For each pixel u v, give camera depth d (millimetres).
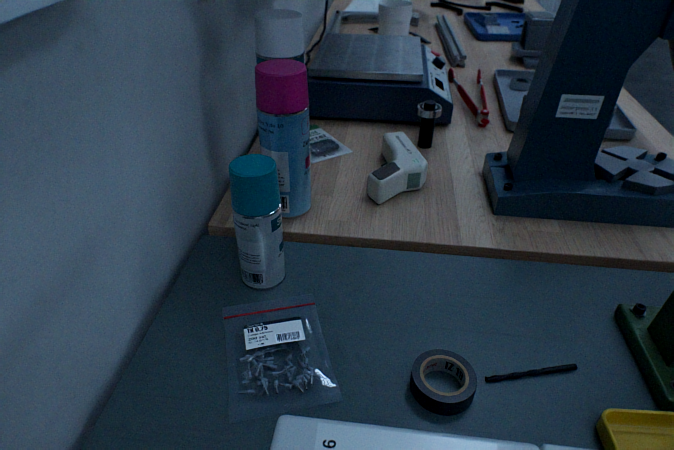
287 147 606
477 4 1780
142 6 487
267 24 612
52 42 363
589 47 574
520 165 671
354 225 660
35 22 345
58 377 400
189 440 409
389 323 516
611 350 490
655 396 442
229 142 788
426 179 761
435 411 429
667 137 888
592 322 521
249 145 906
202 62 651
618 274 583
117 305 482
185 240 639
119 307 486
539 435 415
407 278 574
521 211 673
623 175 683
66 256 398
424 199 714
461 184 749
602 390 452
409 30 1482
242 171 475
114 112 451
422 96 886
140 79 493
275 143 604
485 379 456
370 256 606
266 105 579
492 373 466
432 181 756
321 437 273
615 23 556
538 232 650
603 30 562
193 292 552
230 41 757
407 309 533
